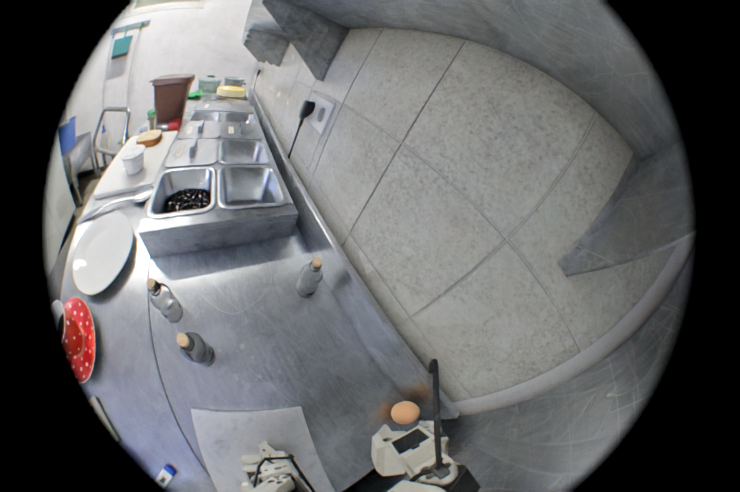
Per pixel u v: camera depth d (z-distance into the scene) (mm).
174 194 288
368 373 278
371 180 320
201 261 262
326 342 291
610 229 70
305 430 154
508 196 173
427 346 271
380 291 336
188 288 215
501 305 186
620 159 58
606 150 71
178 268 222
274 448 109
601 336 75
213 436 78
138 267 159
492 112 165
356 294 313
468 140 196
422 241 264
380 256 326
